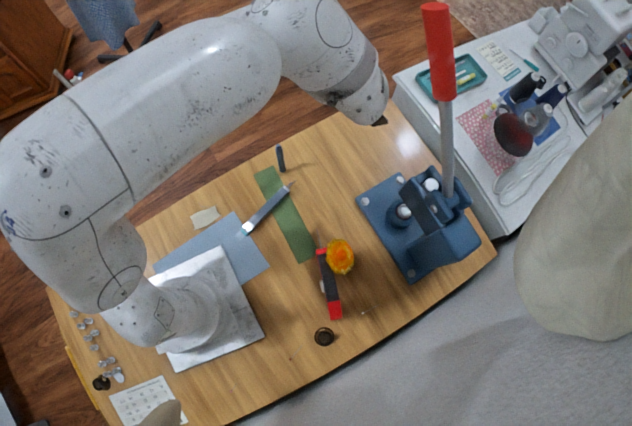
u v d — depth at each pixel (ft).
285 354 2.056
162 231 2.255
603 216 0.562
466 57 2.606
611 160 0.499
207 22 0.623
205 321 1.830
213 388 2.007
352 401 1.520
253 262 2.194
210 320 1.844
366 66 0.930
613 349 0.561
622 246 0.582
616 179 0.495
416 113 2.682
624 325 0.502
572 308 0.719
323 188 2.299
